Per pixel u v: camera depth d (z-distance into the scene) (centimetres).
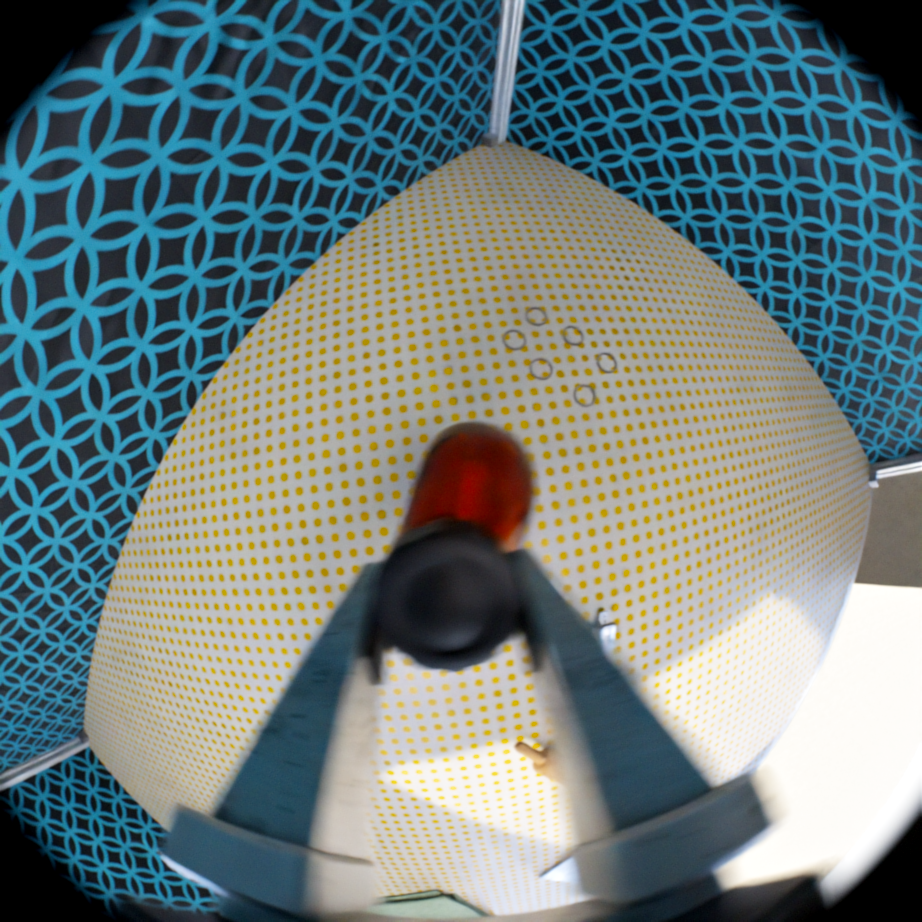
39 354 13.5
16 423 13.0
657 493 41.6
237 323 40.3
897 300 17.9
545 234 47.5
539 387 43.2
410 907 25.9
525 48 27.2
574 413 42.8
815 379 46.3
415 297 44.8
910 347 19.8
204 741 33.5
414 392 42.7
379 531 40.1
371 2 10.8
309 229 39.4
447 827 33.1
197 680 35.5
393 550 6.4
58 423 19.3
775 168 22.5
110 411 26.9
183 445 40.9
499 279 45.6
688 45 12.6
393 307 44.5
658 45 15.6
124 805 22.1
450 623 6.2
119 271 18.4
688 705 36.9
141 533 38.5
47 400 16.7
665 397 43.7
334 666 5.5
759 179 26.6
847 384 40.1
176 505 39.5
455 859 31.5
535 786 34.9
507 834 32.9
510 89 37.7
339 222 43.2
